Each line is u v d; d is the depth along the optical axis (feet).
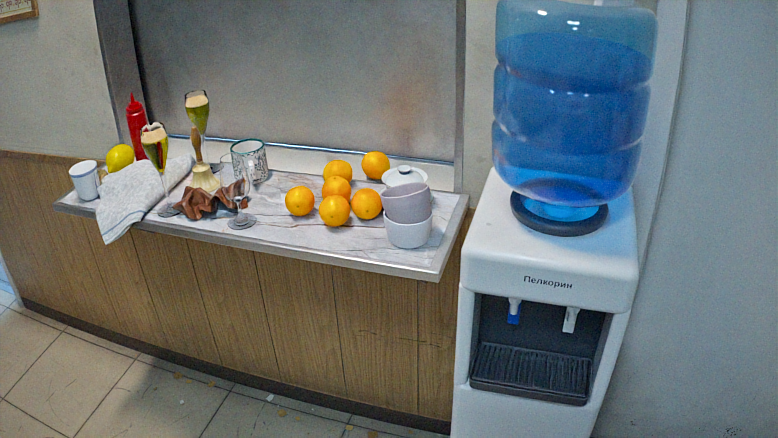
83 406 6.113
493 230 3.311
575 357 3.769
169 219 4.142
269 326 5.806
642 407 5.248
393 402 5.850
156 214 4.209
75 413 6.007
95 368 6.670
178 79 5.103
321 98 4.775
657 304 4.589
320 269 5.155
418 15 4.154
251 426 6.011
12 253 6.963
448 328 5.067
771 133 3.525
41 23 4.683
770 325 4.315
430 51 4.280
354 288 5.151
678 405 5.100
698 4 3.274
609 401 5.330
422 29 4.204
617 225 3.313
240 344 6.128
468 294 3.353
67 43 4.714
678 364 4.844
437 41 4.221
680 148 3.848
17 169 5.927
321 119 4.883
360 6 4.245
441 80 4.379
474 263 3.208
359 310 5.278
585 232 3.227
